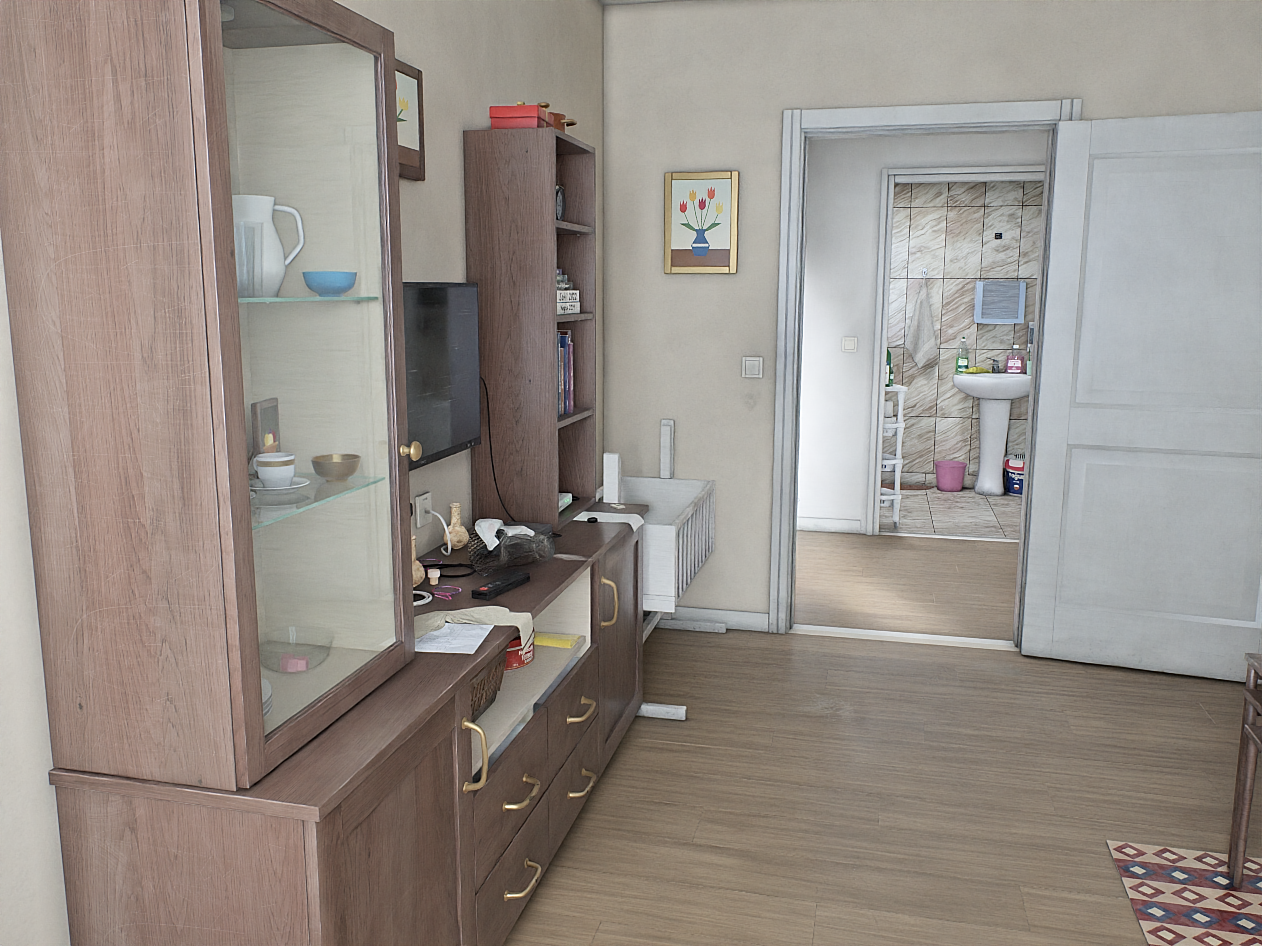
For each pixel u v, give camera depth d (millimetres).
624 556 3105
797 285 4107
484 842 2025
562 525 2982
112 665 1426
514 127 2807
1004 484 7483
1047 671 3918
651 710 3481
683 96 4092
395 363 1781
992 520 6483
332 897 1446
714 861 2610
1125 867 2579
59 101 1301
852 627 4421
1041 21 3748
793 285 4093
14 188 1338
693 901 2439
